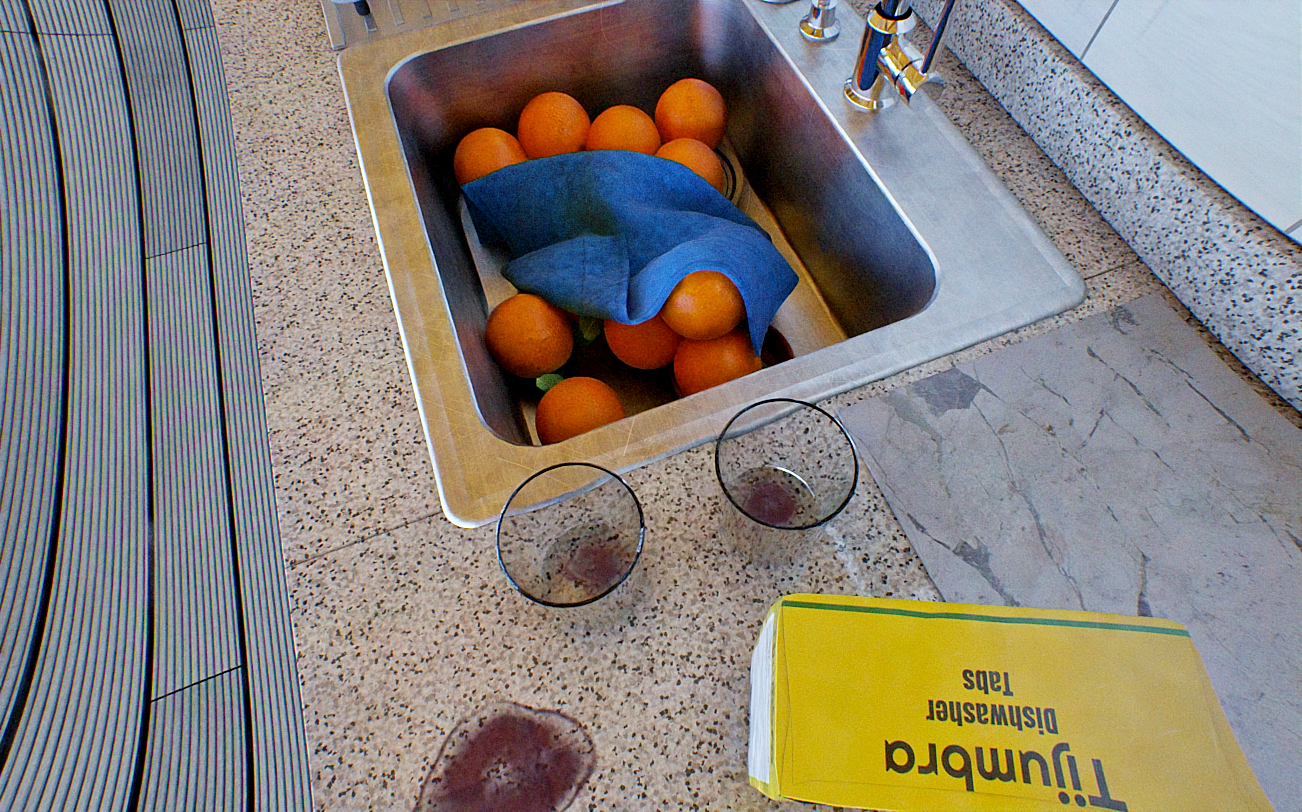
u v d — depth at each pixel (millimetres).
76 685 1275
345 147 625
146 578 1357
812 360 504
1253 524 439
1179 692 236
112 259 1744
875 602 254
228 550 1381
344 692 408
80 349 1617
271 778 1187
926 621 250
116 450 1493
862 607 254
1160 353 499
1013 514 445
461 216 808
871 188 596
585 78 772
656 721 397
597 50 751
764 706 278
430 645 420
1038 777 226
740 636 417
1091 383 489
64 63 2076
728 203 712
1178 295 521
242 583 1347
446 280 577
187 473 1460
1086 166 561
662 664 411
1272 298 464
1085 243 552
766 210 800
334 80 670
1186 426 471
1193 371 491
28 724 1254
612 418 603
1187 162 495
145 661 1285
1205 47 468
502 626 424
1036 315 516
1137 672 239
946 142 605
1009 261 542
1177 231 505
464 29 698
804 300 739
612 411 604
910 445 470
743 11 717
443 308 534
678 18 754
